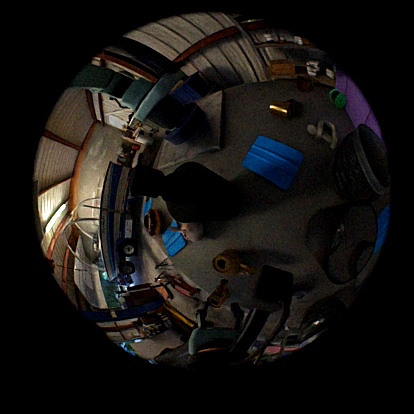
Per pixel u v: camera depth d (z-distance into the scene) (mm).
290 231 130
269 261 136
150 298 1399
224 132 244
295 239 121
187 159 300
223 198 127
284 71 368
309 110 117
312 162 121
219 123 238
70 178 1701
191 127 269
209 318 833
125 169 2126
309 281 79
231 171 213
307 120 124
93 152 2923
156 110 203
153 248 1895
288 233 131
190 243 240
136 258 2626
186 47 443
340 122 66
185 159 300
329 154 98
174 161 319
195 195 100
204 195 99
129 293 1117
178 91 1096
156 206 368
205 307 91
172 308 1221
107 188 1751
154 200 386
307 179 126
